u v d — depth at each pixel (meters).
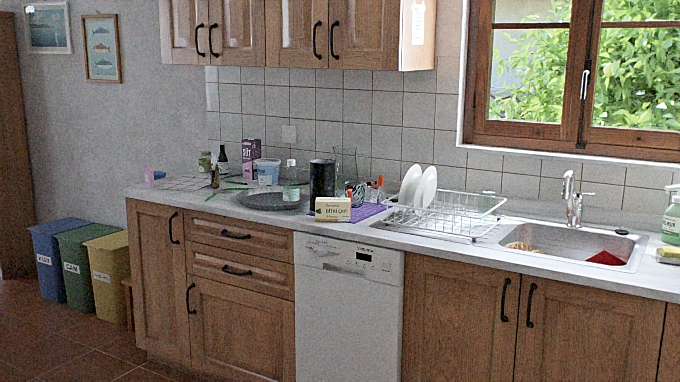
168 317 2.821
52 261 3.654
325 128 2.862
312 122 2.894
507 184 2.457
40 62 3.899
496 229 2.195
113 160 3.708
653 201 2.190
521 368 1.954
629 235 2.135
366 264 2.155
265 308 2.489
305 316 2.353
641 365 1.758
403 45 2.253
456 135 2.531
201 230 2.607
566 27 2.290
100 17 3.502
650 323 1.723
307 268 2.303
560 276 1.797
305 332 2.369
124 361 3.053
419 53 2.380
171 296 2.786
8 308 3.656
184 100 3.302
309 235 2.263
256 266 2.473
